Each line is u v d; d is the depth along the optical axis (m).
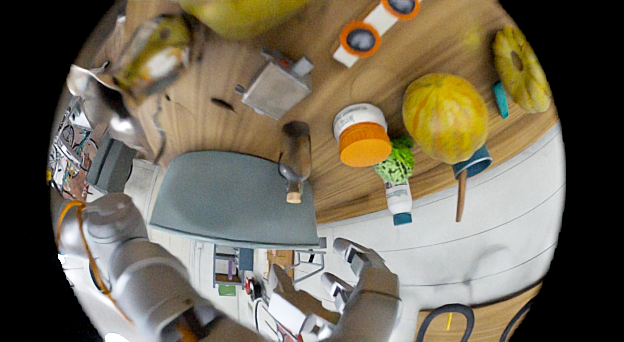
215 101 0.156
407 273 0.319
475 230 0.200
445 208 0.283
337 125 0.180
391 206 0.259
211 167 0.232
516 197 0.114
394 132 0.213
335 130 0.187
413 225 0.351
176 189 0.208
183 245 1.939
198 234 0.179
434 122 0.095
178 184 0.212
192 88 0.135
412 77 0.124
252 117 0.191
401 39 0.089
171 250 1.778
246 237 0.204
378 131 0.153
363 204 0.491
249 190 0.239
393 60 0.112
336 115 0.190
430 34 0.073
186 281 0.065
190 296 0.051
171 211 0.189
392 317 0.064
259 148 0.257
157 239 1.693
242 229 0.207
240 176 0.241
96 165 0.668
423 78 0.098
